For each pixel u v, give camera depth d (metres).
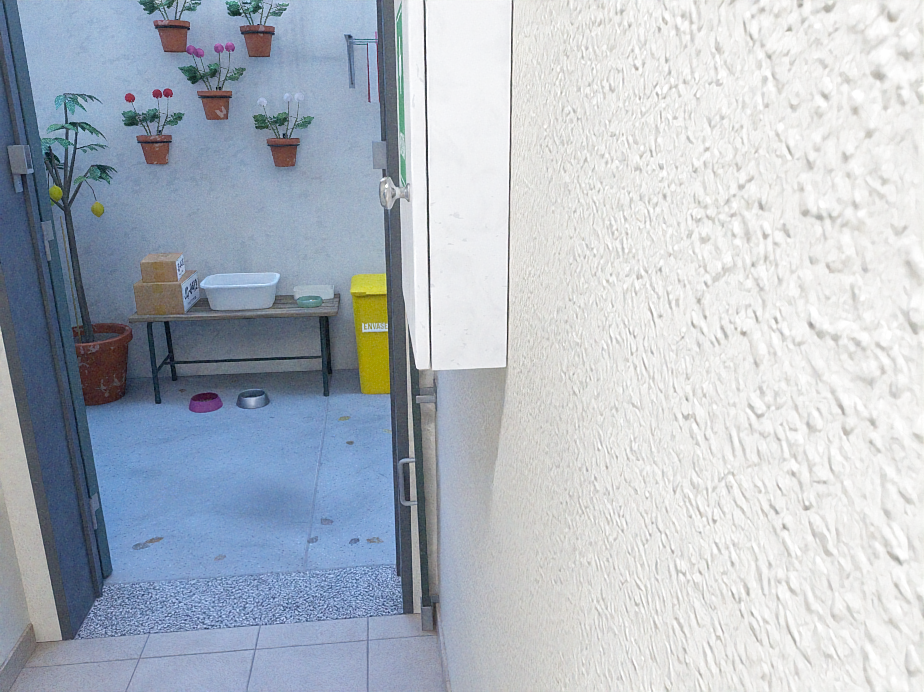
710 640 0.333
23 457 1.913
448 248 0.782
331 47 3.687
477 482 1.144
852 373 0.226
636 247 0.408
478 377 1.084
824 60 0.233
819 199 0.239
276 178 3.843
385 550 2.494
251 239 3.921
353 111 3.788
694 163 0.330
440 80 0.731
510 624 0.884
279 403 3.716
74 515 2.125
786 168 0.257
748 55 0.280
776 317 0.267
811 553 0.251
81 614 2.146
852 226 0.223
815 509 0.248
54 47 3.550
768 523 0.279
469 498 1.260
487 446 1.019
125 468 3.062
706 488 0.331
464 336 0.813
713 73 0.309
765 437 0.278
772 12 0.262
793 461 0.260
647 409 0.401
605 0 0.444
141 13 3.549
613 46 0.432
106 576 2.343
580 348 0.529
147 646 2.058
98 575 2.251
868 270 0.216
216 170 3.798
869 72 0.213
